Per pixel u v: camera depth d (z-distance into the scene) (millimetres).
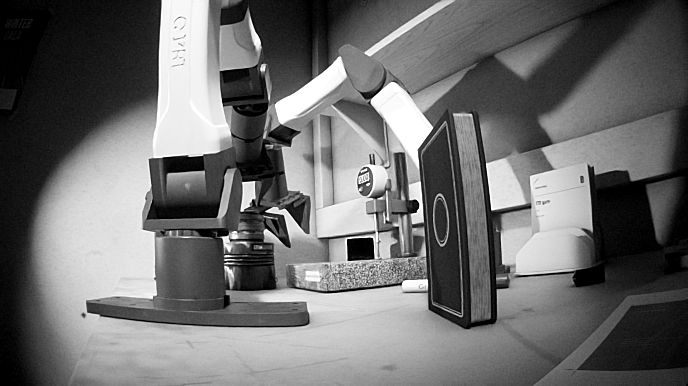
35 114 718
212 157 272
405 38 684
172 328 217
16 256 629
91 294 768
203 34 256
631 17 433
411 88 923
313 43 1370
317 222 1244
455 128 215
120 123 904
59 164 765
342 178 1223
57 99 771
